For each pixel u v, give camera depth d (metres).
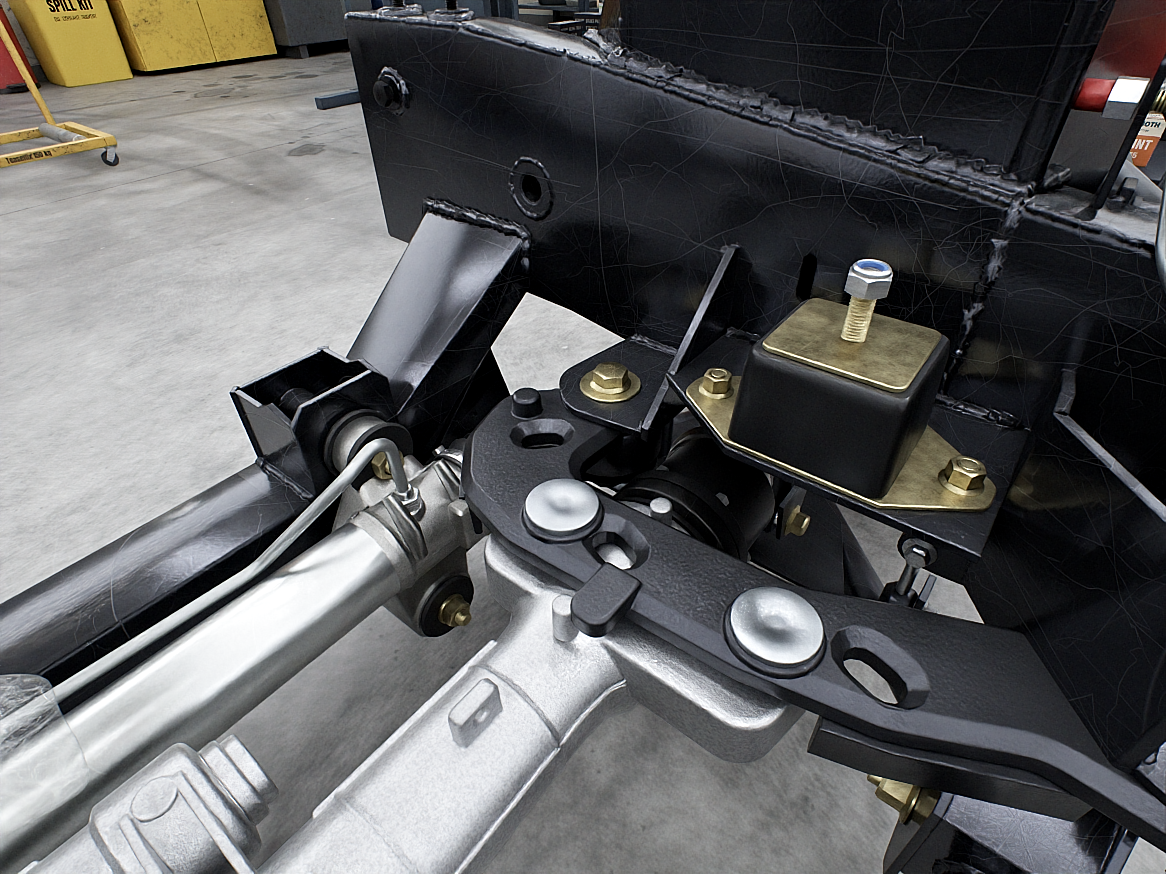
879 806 0.567
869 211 0.356
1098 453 0.254
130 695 0.365
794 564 0.603
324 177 2.129
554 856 0.541
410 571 0.473
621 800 0.575
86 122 2.882
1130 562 0.240
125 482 0.932
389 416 0.530
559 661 0.326
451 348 0.541
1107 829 0.339
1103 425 0.336
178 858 0.262
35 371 1.183
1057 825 0.348
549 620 0.341
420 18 0.504
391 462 0.441
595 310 0.527
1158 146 1.576
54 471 0.955
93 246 1.676
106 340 1.271
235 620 0.404
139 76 3.890
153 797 0.269
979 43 0.310
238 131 2.683
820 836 0.549
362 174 2.148
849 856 0.537
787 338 0.321
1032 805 0.282
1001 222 0.319
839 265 0.382
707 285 0.447
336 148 2.428
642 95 0.407
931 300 0.359
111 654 0.384
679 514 0.396
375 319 0.582
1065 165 0.349
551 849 0.546
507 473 0.397
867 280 0.292
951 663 0.288
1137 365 0.314
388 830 0.264
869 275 0.291
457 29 0.473
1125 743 0.245
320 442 0.485
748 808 0.568
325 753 0.614
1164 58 0.271
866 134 0.349
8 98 3.393
